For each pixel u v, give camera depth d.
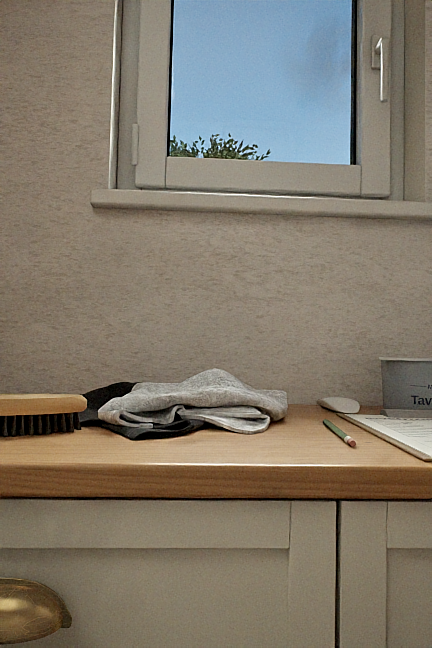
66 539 0.422
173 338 0.933
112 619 0.428
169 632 0.430
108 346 0.925
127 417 0.574
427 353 0.960
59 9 0.952
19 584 0.415
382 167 1.044
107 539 0.424
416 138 1.020
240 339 0.940
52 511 0.422
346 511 0.436
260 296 0.947
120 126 1.039
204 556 0.435
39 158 0.936
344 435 0.546
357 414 0.752
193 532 0.428
